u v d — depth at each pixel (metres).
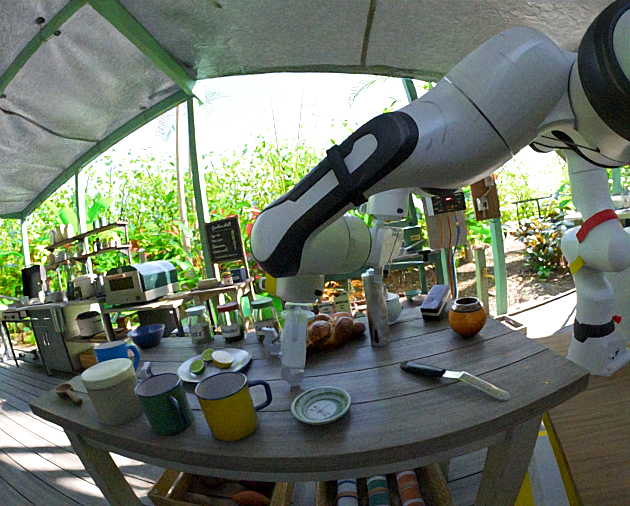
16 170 1.743
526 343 0.382
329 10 1.271
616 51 0.059
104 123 2.083
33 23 0.710
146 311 1.803
